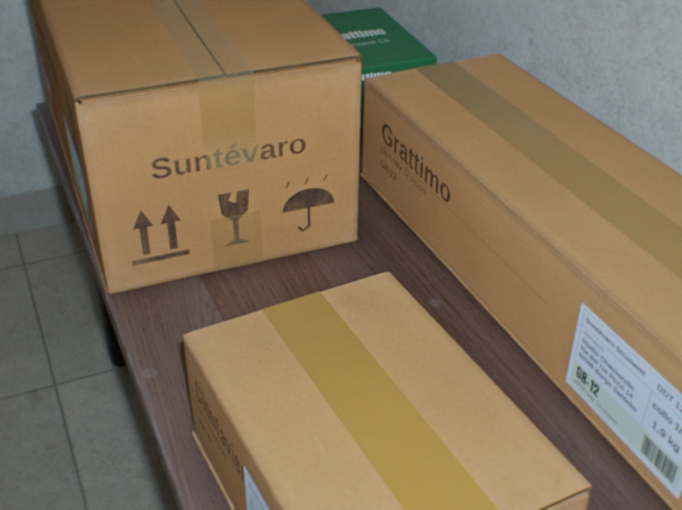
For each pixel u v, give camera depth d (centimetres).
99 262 86.1
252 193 83.7
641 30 86.4
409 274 87.1
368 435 56.4
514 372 76.0
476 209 80.2
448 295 84.5
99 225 79.6
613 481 66.5
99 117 74.2
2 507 116.1
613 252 69.8
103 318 132.0
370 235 92.5
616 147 83.7
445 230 86.6
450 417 57.8
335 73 80.1
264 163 82.5
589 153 82.7
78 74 75.9
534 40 102.8
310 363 61.7
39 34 103.9
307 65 78.7
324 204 87.5
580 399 72.1
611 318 65.8
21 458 122.7
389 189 96.3
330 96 81.2
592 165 80.8
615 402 67.6
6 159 159.0
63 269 157.9
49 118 113.0
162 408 72.1
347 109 82.6
